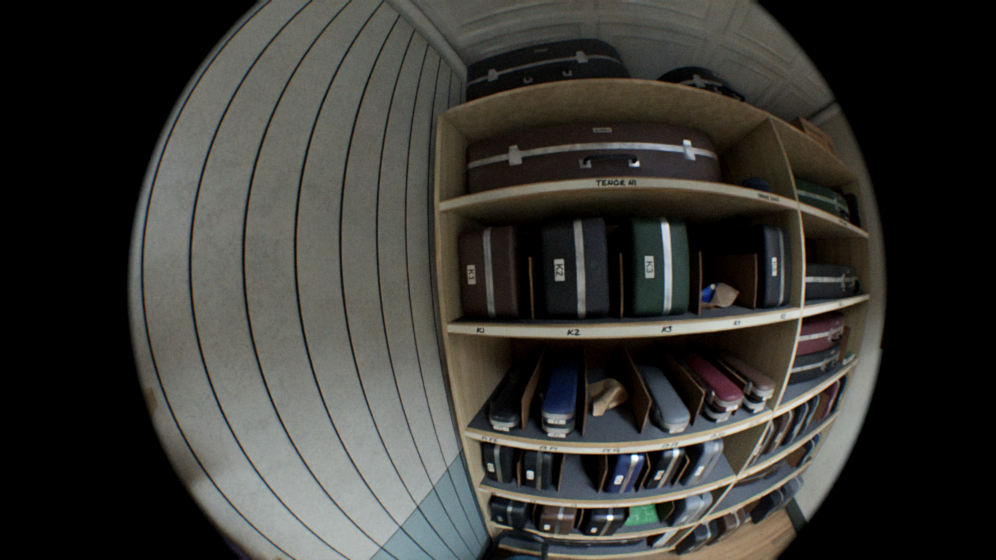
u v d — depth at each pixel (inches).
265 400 6.07
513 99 18.42
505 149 20.48
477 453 26.40
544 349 38.01
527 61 18.41
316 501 6.08
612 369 36.57
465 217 26.63
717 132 15.61
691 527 13.32
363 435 12.82
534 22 15.78
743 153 14.89
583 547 24.25
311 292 10.66
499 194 19.16
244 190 5.01
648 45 15.38
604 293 18.57
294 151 7.73
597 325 17.78
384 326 17.29
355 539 6.70
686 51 12.54
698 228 29.47
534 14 14.13
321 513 5.78
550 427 21.40
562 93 17.06
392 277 18.44
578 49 15.79
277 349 7.77
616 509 20.35
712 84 10.39
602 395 26.44
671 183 14.11
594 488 22.25
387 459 14.38
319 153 9.76
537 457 22.92
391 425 16.07
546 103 19.07
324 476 7.92
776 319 10.64
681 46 12.03
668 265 16.40
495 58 19.70
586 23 14.51
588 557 20.78
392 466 14.65
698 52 11.15
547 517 22.19
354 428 12.20
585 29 15.90
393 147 17.02
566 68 16.14
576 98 17.67
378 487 12.13
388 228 17.79
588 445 19.17
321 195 10.81
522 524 23.79
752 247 13.87
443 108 24.30
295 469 6.05
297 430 7.57
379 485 12.33
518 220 30.62
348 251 13.73
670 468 17.03
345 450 10.72
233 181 4.06
